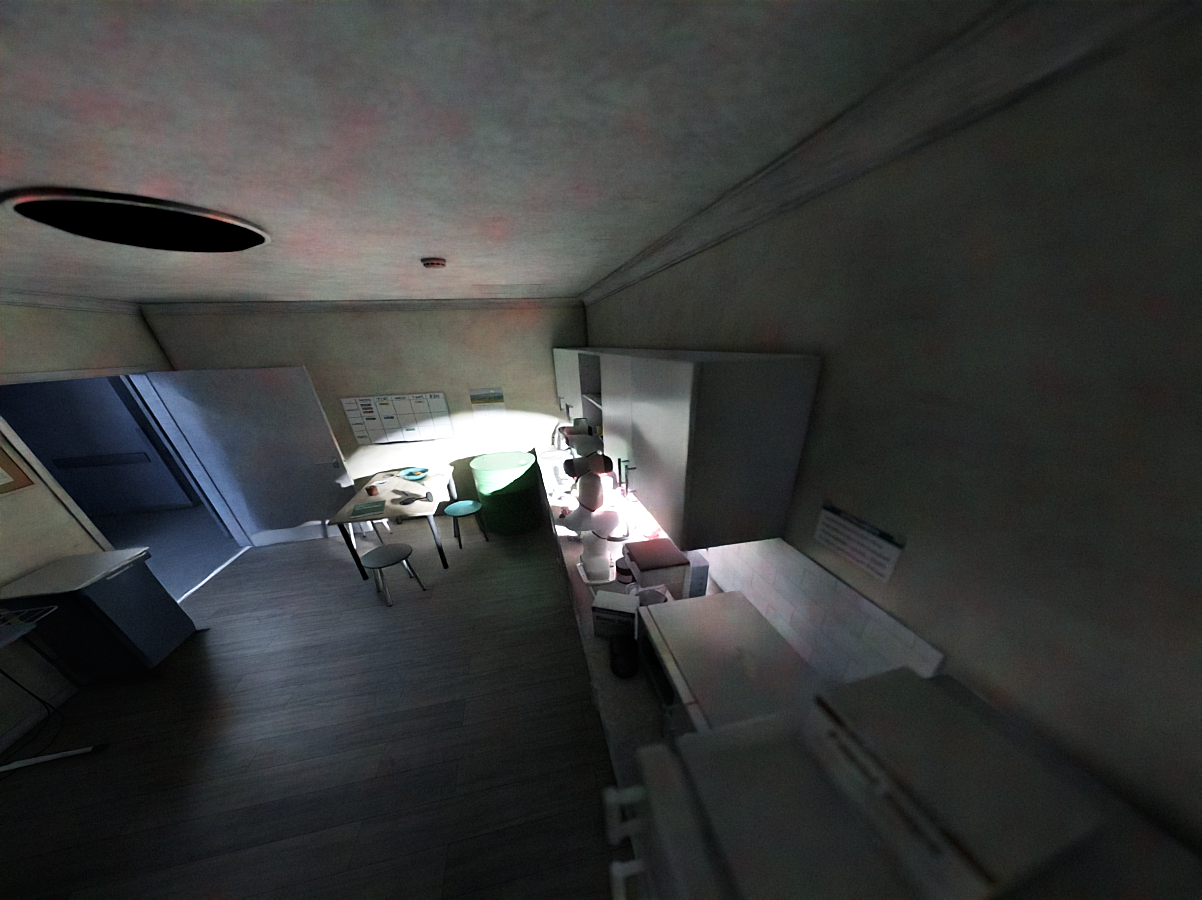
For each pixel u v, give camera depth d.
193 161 0.728
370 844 1.343
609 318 2.607
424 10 0.419
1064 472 0.511
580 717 1.770
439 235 1.270
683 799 0.506
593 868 1.262
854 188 0.739
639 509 2.315
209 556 3.297
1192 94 0.379
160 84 0.519
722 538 1.078
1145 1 0.388
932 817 0.378
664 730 0.931
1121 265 0.438
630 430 1.373
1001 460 0.577
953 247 0.595
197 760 1.641
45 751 1.702
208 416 2.877
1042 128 0.482
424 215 1.072
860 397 0.797
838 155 0.734
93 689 2.012
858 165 0.713
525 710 1.813
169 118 0.594
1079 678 0.529
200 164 0.741
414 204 0.987
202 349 2.869
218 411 2.879
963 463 0.628
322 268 1.716
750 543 1.291
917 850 0.402
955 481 0.644
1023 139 0.500
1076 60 0.443
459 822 1.396
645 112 0.622
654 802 0.506
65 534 2.062
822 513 0.952
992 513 0.599
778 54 0.504
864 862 0.437
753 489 1.017
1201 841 0.446
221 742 1.714
